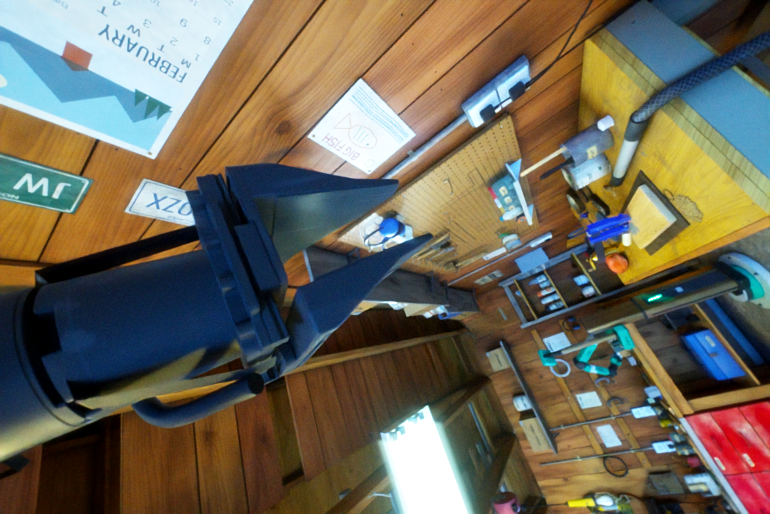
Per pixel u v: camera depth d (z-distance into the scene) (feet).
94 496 5.532
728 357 8.262
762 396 7.575
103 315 0.323
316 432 5.327
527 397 11.403
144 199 2.459
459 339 14.464
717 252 7.999
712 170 1.981
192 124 2.035
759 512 7.274
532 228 6.777
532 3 2.077
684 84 1.964
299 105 2.178
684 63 2.084
